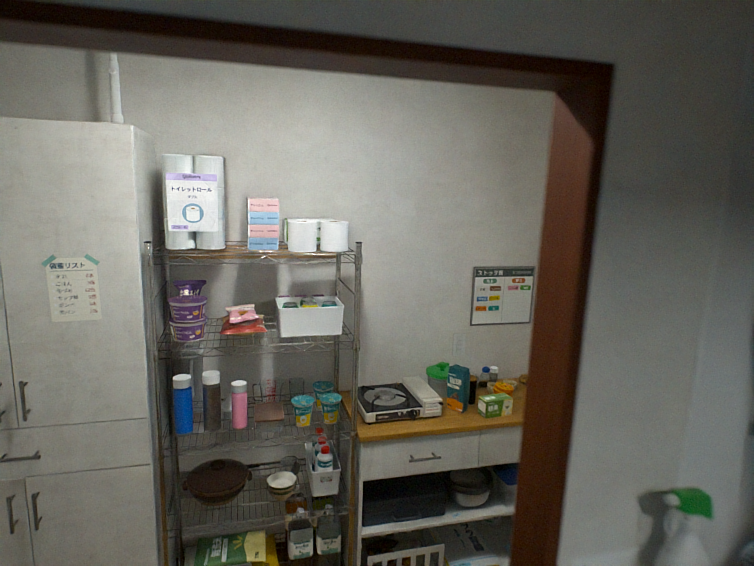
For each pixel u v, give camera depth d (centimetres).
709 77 80.8
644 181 81.4
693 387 92.6
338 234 190.0
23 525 173.7
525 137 242.9
